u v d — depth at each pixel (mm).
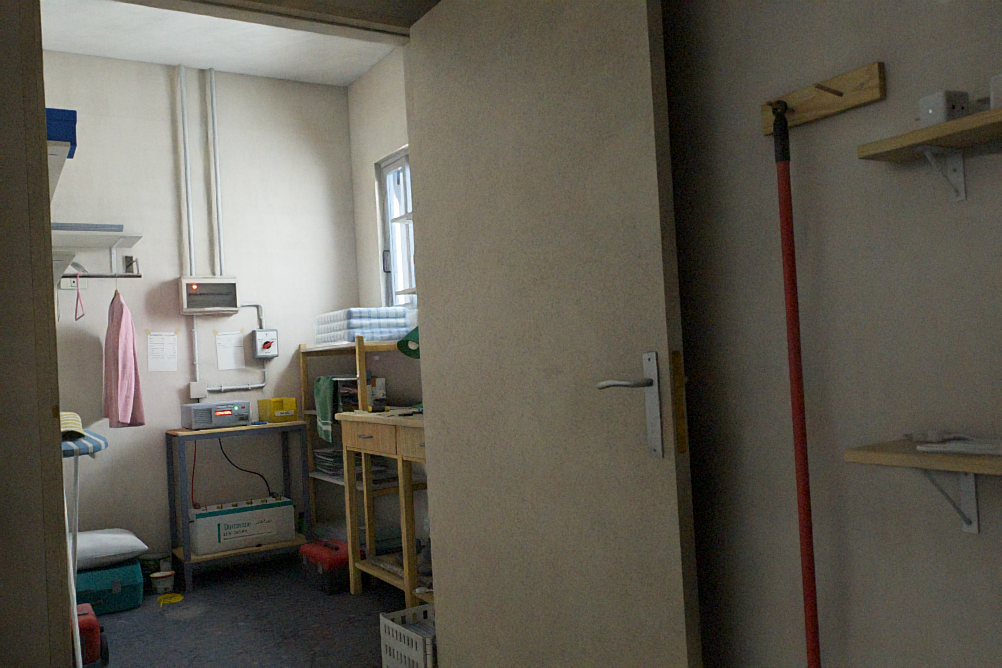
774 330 1570
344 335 4305
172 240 4578
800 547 1461
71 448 2600
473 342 2267
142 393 4462
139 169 4507
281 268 4886
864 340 1410
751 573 1641
